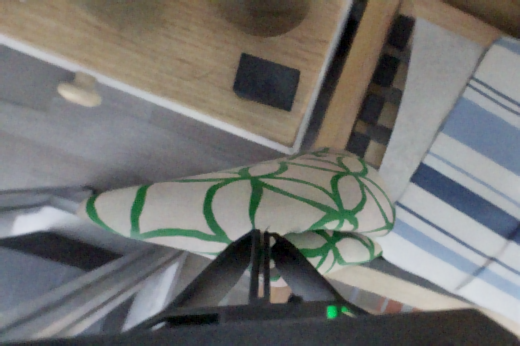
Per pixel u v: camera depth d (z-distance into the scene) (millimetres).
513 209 425
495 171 422
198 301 104
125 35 244
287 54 259
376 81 512
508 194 422
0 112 698
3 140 702
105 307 375
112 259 573
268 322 61
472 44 446
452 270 456
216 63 253
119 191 143
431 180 428
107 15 242
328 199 159
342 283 783
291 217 130
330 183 179
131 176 738
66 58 242
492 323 69
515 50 444
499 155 424
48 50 240
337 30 303
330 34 262
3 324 268
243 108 259
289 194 145
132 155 734
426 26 443
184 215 136
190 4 248
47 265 500
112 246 604
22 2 235
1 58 518
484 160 422
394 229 444
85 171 725
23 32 237
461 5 549
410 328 65
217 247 146
